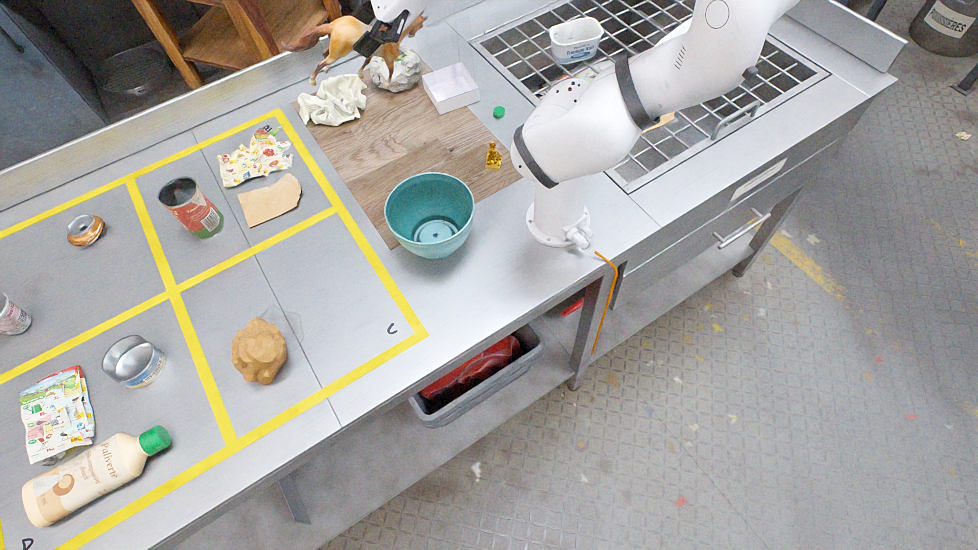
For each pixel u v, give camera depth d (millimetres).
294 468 860
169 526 785
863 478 1582
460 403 1360
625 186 1075
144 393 895
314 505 1448
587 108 650
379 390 878
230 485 811
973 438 1625
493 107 1210
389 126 1193
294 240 1044
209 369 911
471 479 1634
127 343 919
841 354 1782
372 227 1051
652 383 1762
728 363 1785
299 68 1263
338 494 1460
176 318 966
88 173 1165
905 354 1771
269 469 821
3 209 1118
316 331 939
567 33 1282
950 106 2338
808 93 1184
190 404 881
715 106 1555
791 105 1167
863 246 1993
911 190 2115
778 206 1611
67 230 1046
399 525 1577
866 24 1183
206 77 2419
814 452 1626
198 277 1010
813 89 1190
